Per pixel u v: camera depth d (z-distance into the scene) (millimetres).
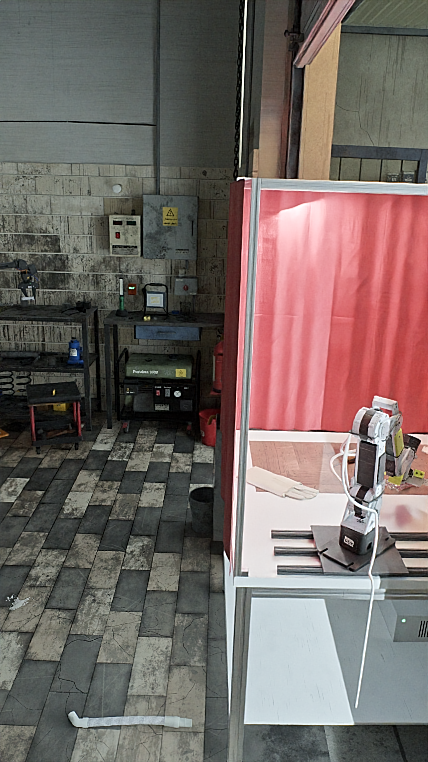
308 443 2385
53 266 4503
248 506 1896
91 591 2685
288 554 1639
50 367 4297
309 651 2058
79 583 2737
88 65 4080
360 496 1578
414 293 2333
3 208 4370
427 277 2309
